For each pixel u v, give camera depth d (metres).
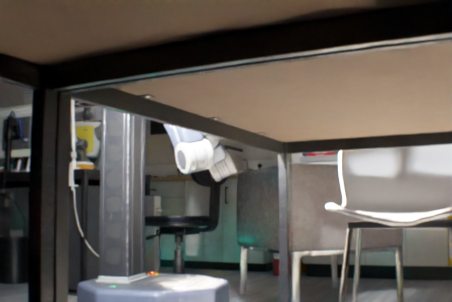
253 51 0.701
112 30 0.703
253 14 0.651
